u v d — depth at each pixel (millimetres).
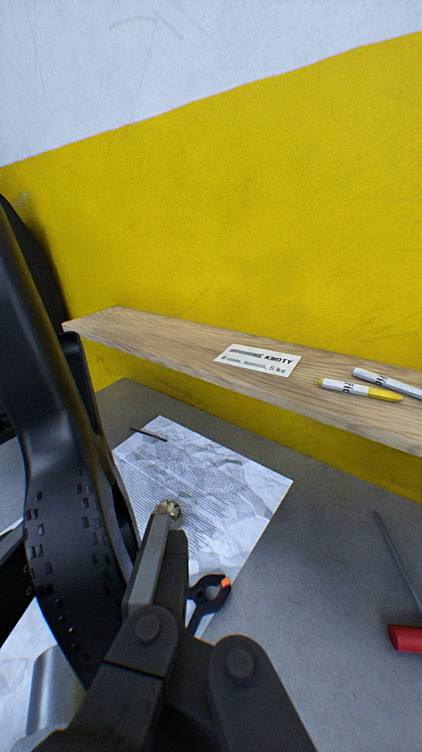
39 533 78
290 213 414
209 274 546
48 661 283
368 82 310
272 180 410
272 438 632
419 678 297
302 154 374
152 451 600
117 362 908
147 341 546
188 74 417
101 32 471
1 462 601
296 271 444
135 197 576
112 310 732
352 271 397
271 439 635
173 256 582
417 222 335
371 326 412
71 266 831
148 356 508
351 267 396
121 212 617
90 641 79
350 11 296
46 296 879
